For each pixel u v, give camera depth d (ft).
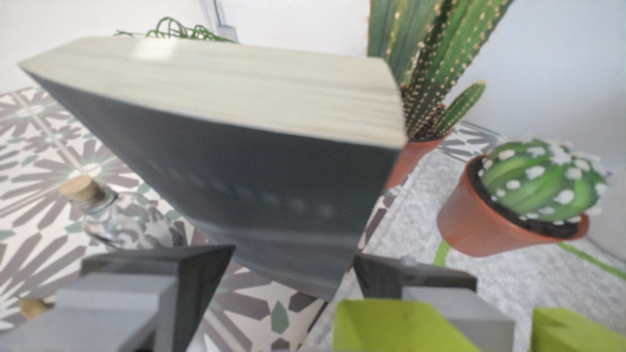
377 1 0.364
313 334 0.511
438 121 0.608
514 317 0.556
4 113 1.050
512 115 1.059
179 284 0.188
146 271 0.183
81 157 0.878
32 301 0.511
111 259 0.181
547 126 1.006
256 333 0.517
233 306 0.553
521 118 1.045
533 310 0.190
